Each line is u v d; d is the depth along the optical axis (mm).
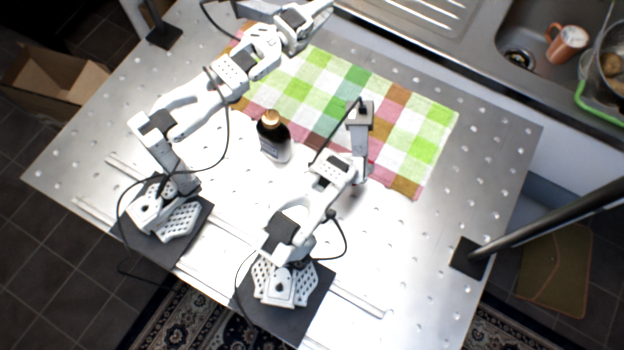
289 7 569
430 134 822
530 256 1627
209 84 553
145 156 798
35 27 1775
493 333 1525
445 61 946
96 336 1514
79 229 1667
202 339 1507
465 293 706
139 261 1620
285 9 565
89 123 825
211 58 889
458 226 763
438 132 824
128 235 712
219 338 1509
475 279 710
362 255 729
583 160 975
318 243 737
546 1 1134
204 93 540
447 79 999
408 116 837
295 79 869
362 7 992
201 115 528
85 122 826
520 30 1231
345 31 1056
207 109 533
